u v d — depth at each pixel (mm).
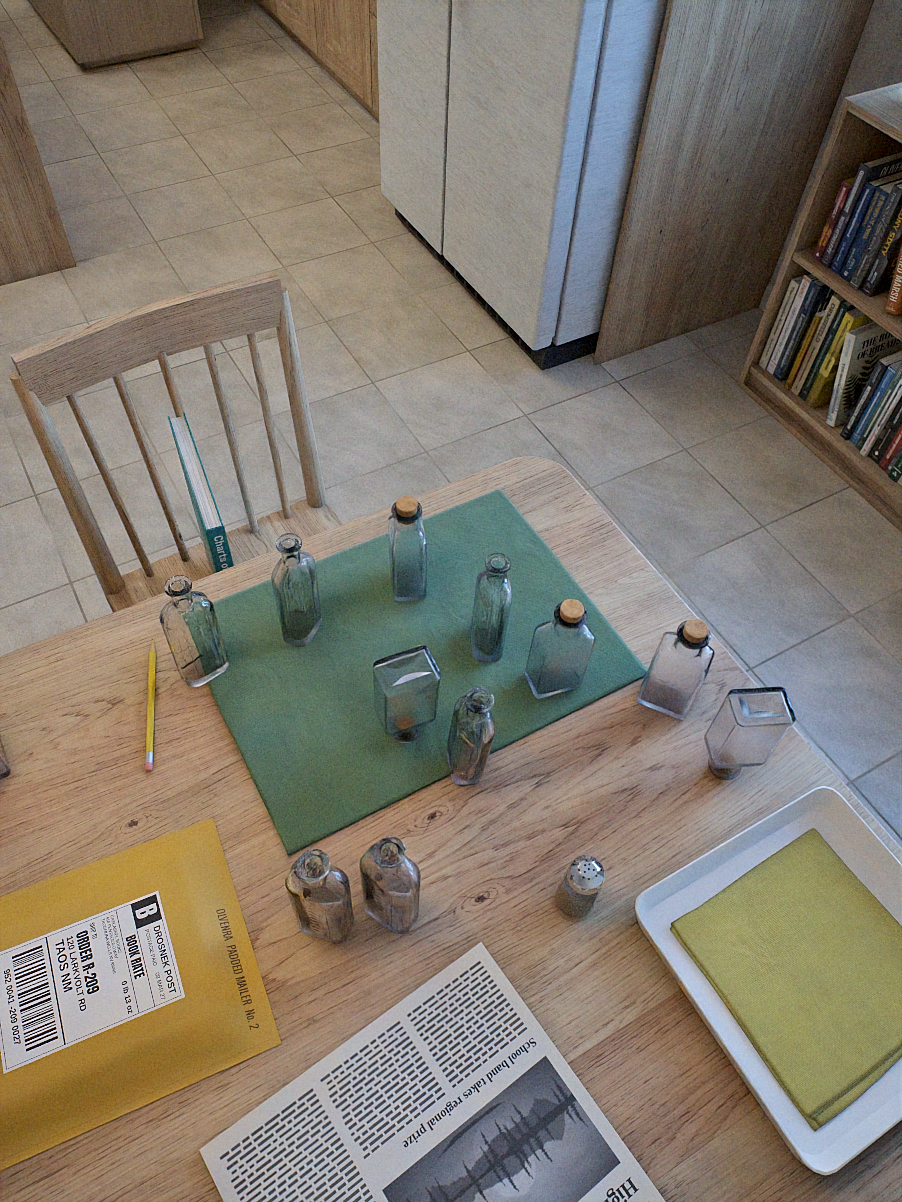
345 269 2775
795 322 2283
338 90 3478
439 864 892
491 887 880
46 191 2534
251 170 3102
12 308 2599
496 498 1186
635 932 860
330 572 1102
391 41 2444
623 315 2445
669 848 911
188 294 1228
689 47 1913
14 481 2197
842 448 2273
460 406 2420
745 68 2032
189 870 859
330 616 1064
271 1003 810
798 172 2381
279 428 2343
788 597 2071
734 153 2210
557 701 1005
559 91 1905
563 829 919
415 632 1055
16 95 2329
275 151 3184
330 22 3207
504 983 821
